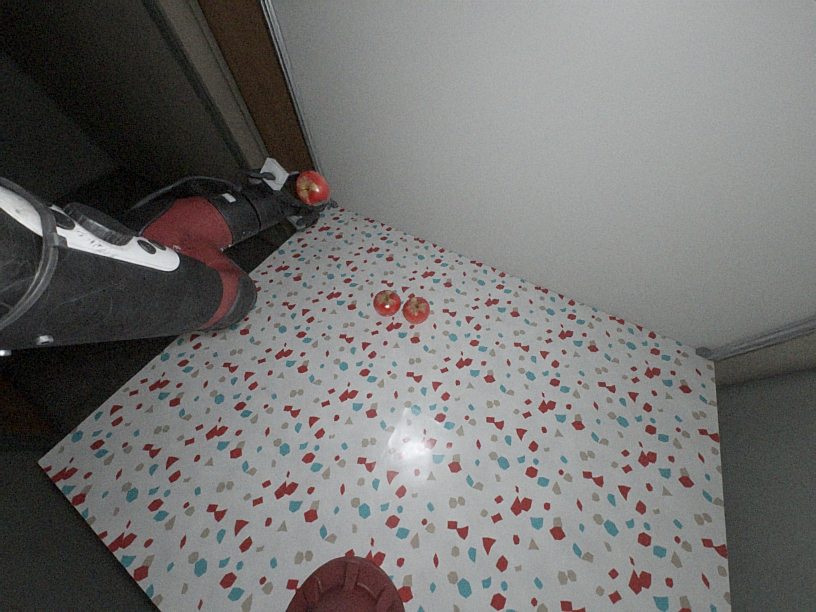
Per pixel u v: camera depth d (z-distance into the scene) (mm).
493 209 621
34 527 813
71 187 2154
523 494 481
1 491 848
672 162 400
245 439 532
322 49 537
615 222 507
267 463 509
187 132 1256
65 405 1260
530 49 384
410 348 637
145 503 477
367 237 843
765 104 318
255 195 428
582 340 646
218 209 378
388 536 451
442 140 556
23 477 934
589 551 439
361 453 518
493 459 511
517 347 637
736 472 634
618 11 321
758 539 545
